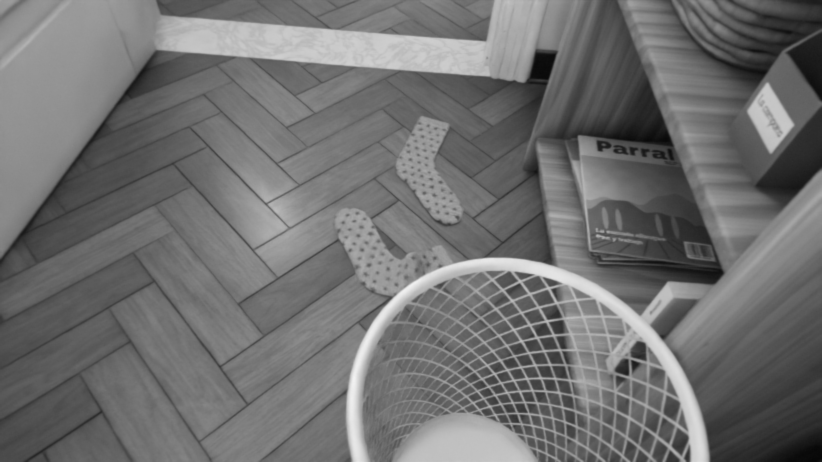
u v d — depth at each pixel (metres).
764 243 0.368
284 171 1.067
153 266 0.909
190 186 1.024
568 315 0.790
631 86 0.940
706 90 0.541
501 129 1.182
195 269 0.910
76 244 0.927
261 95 1.204
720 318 0.429
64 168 1.010
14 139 0.884
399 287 0.897
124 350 0.814
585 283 0.513
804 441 0.635
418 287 0.500
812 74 0.449
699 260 0.840
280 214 0.995
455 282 0.923
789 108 0.423
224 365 0.808
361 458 0.403
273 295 0.887
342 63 1.297
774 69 0.443
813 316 0.421
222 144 1.100
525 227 1.010
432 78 1.283
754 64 0.558
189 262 0.918
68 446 0.725
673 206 0.910
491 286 0.923
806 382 0.513
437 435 0.760
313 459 0.732
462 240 0.982
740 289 0.396
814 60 0.439
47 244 0.923
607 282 0.831
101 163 1.047
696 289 0.589
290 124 1.151
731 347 0.465
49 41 0.932
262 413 0.766
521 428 0.774
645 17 0.622
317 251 0.947
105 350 0.812
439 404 0.789
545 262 0.962
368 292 0.900
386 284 0.904
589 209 0.894
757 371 0.500
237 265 0.919
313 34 1.365
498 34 1.216
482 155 1.127
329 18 1.415
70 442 0.728
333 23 1.402
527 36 1.205
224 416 0.761
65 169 1.013
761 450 0.668
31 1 0.902
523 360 0.840
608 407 0.560
